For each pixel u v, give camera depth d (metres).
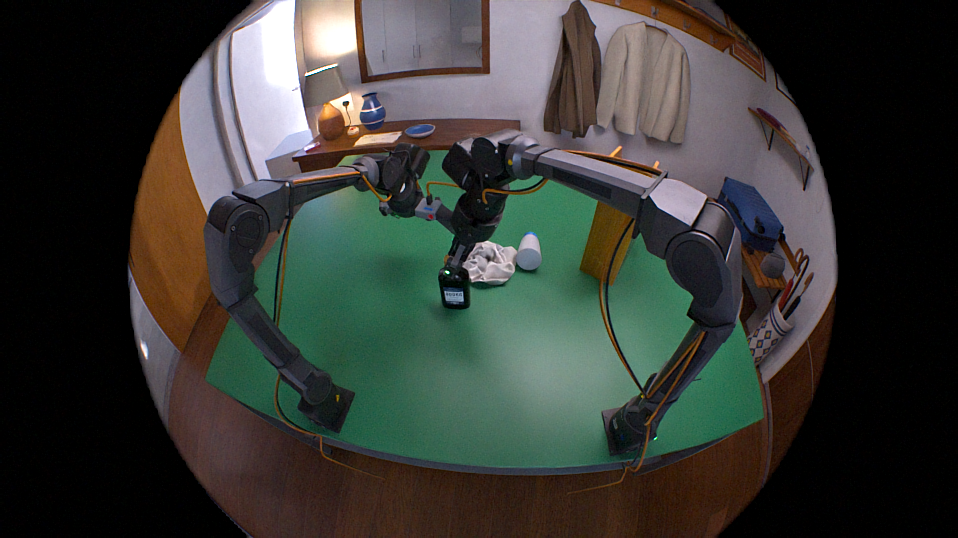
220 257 0.219
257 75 1.668
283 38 1.751
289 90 2.228
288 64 2.038
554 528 0.880
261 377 0.531
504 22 1.148
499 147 0.348
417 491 1.015
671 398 0.318
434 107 1.550
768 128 1.082
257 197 0.244
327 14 1.059
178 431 0.822
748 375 0.498
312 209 0.977
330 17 1.080
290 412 0.486
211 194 1.668
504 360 0.590
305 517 0.820
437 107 1.549
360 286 0.725
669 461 0.767
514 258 0.768
